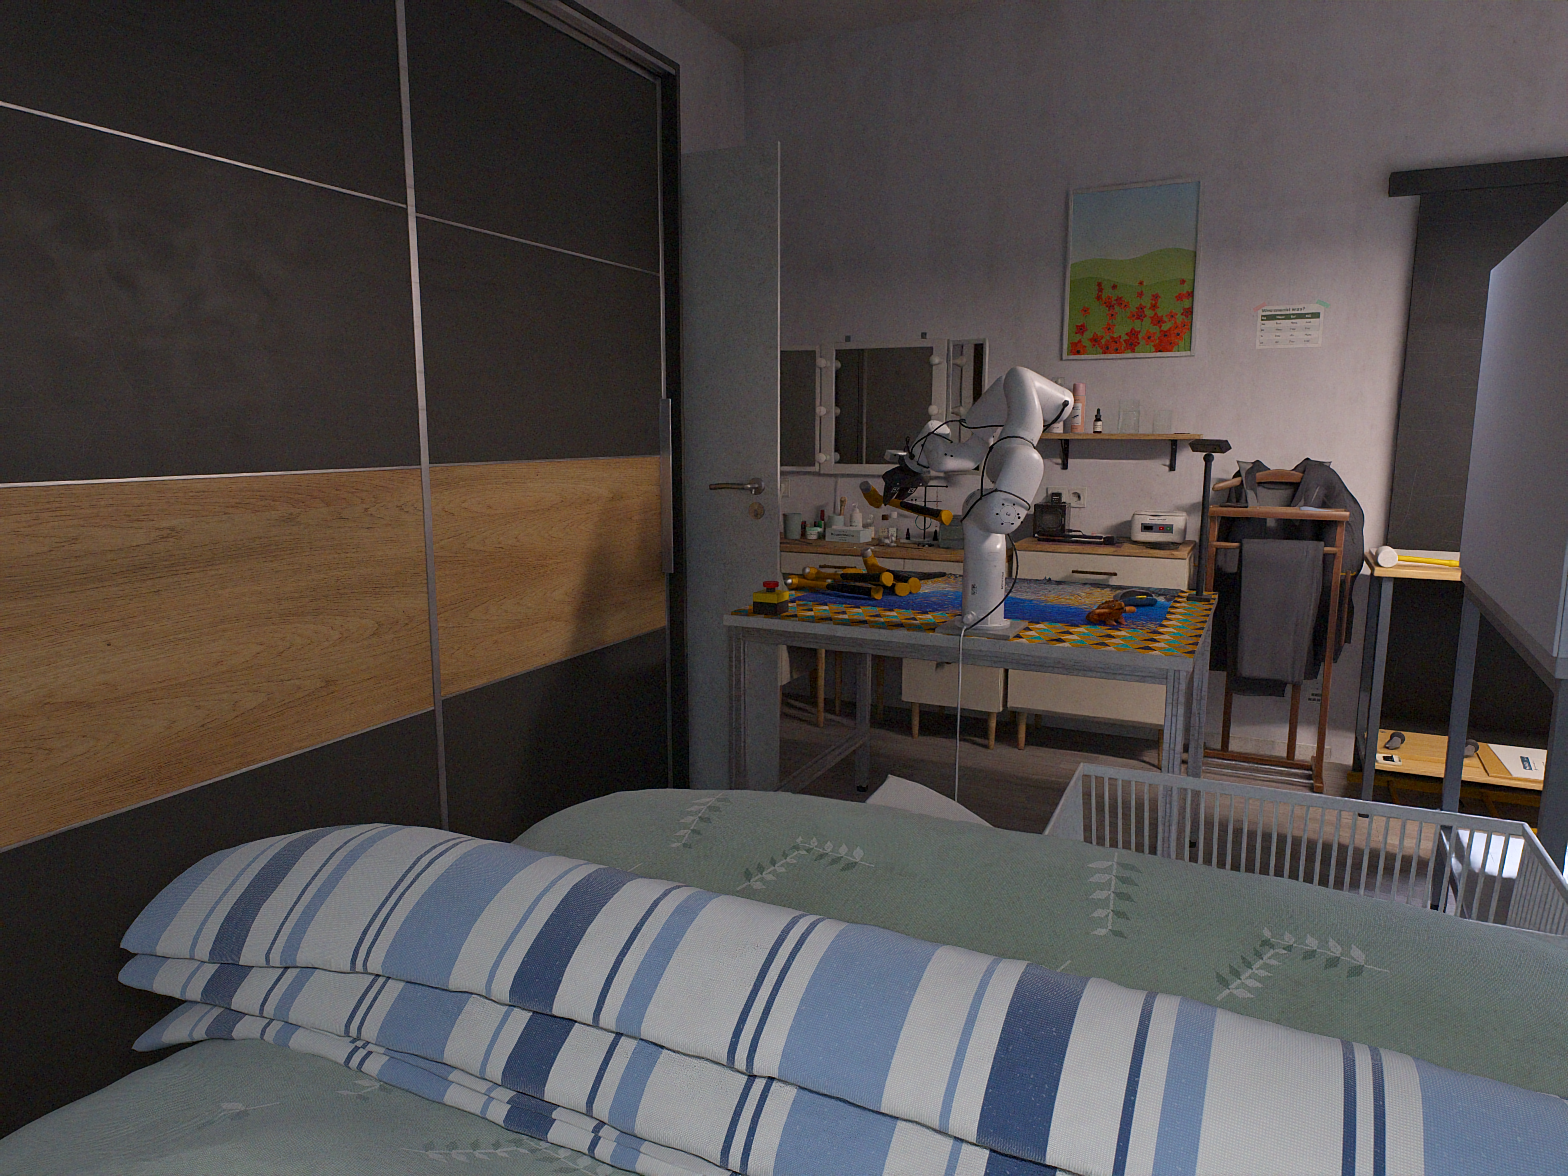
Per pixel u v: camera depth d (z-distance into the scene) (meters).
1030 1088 0.498
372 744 1.979
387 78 1.898
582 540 2.599
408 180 1.956
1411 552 3.331
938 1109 0.505
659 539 2.926
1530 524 1.721
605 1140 0.608
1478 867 2.304
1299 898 0.852
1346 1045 0.505
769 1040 0.553
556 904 0.667
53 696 1.449
